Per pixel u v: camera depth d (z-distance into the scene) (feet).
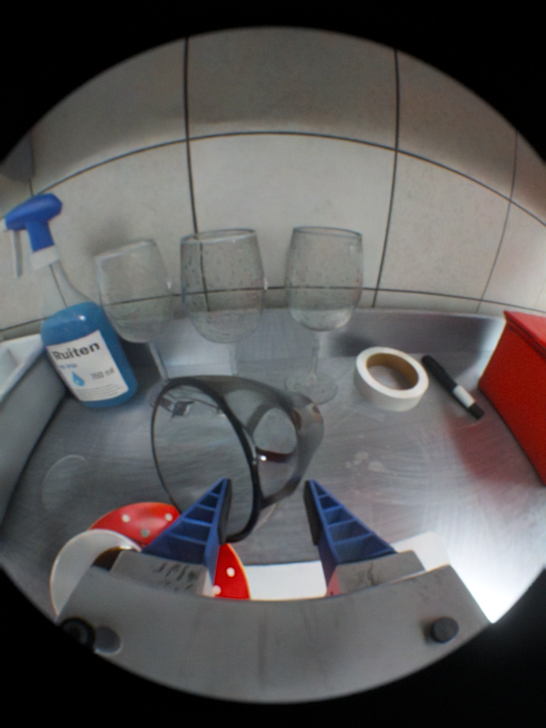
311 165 0.657
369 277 0.972
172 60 0.305
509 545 0.353
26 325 0.923
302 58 0.350
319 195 0.736
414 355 1.144
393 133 0.546
